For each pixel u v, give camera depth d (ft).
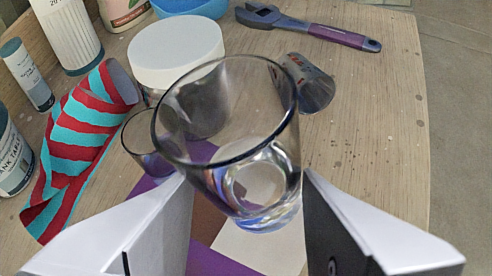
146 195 0.313
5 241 0.872
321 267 0.315
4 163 0.866
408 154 0.949
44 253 0.186
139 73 0.801
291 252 0.808
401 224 0.245
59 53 1.231
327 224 0.304
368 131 1.015
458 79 4.930
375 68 1.185
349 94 1.115
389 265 0.186
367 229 0.241
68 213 0.923
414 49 1.243
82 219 0.914
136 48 0.833
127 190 0.965
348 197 0.313
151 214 0.272
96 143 1.037
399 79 1.142
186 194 0.383
